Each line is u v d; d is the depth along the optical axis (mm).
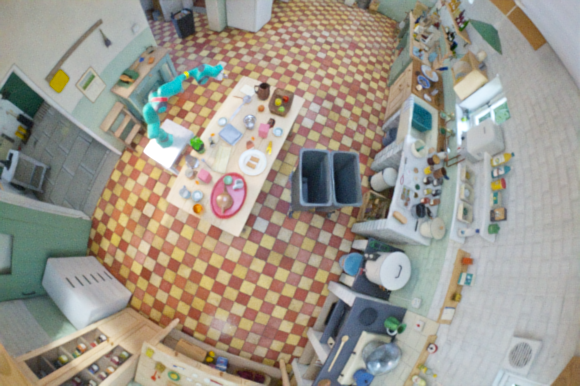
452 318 1059
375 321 1508
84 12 796
